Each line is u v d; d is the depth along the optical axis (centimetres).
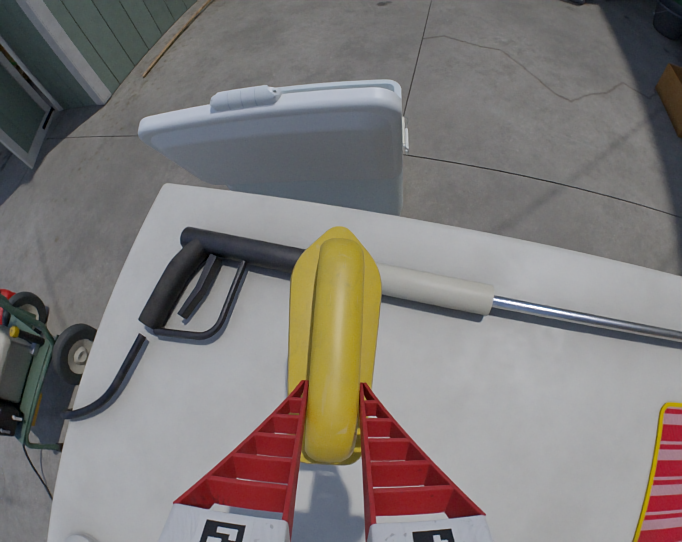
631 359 31.9
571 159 127.5
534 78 149.6
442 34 172.3
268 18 206.9
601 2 180.4
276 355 39.1
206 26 219.4
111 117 190.9
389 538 9.0
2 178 199.6
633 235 109.9
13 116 167.6
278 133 65.9
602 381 31.8
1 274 155.0
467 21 176.2
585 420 30.5
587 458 28.7
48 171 183.7
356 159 77.3
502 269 39.2
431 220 125.6
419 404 34.7
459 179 130.9
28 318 91.2
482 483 30.1
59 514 32.6
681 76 123.5
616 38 159.9
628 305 34.4
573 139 131.5
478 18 176.8
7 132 162.3
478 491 29.8
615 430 29.1
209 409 37.5
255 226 46.7
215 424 36.7
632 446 27.8
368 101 58.0
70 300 137.0
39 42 146.0
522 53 158.7
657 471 25.4
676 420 27.2
